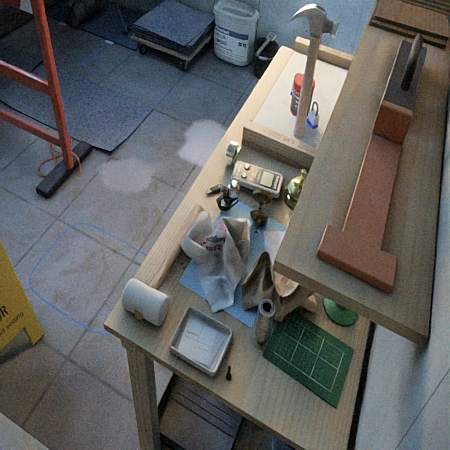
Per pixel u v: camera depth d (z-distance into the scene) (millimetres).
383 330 875
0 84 2919
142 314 923
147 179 2462
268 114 1449
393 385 651
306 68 1248
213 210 1181
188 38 3130
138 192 2392
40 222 2202
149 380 1116
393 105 742
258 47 3244
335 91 1574
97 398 1673
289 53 1772
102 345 1812
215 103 2994
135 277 1024
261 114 1445
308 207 656
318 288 575
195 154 2634
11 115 2405
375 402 750
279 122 1425
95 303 1939
